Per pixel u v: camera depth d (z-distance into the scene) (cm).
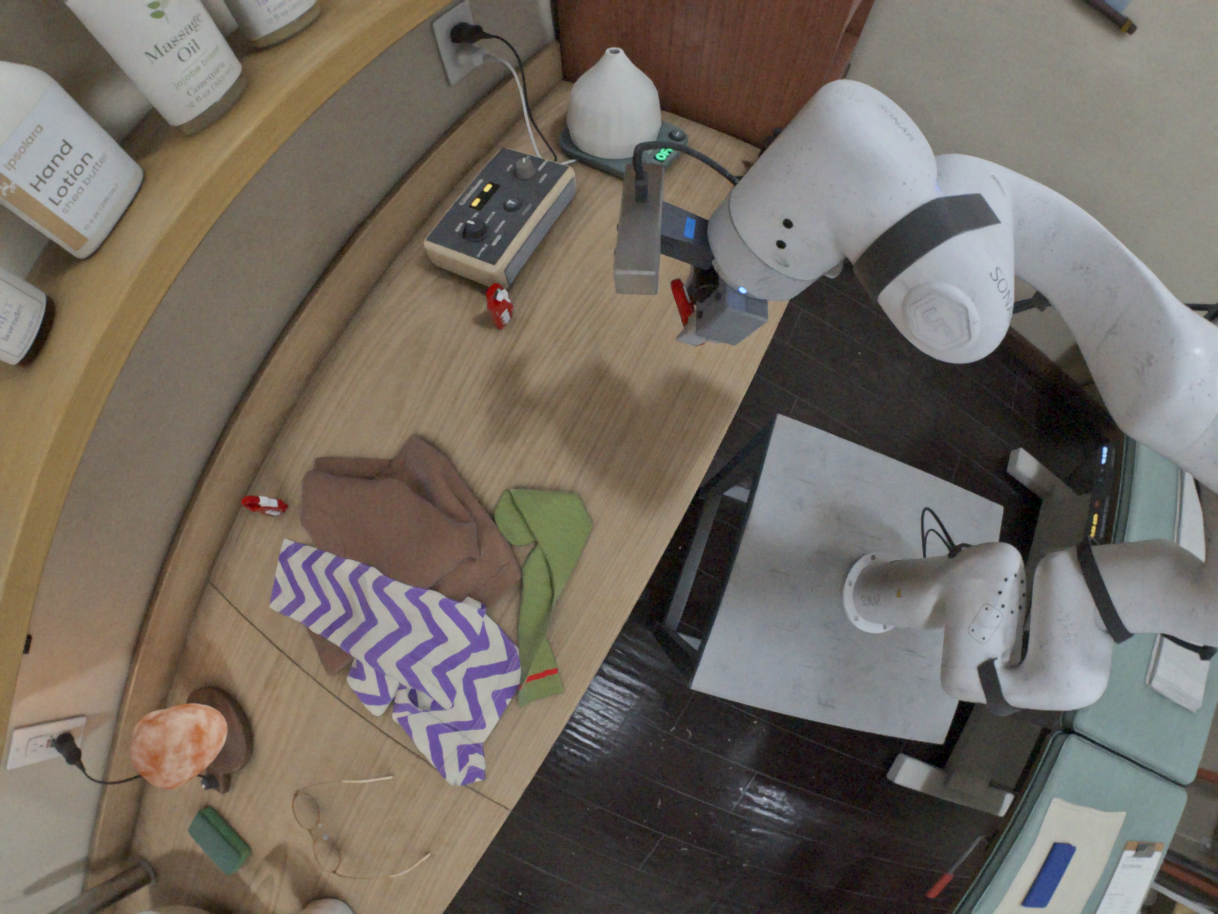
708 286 31.8
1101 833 55.8
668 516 57.5
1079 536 111.7
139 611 44.5
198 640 53.5
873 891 115.6
